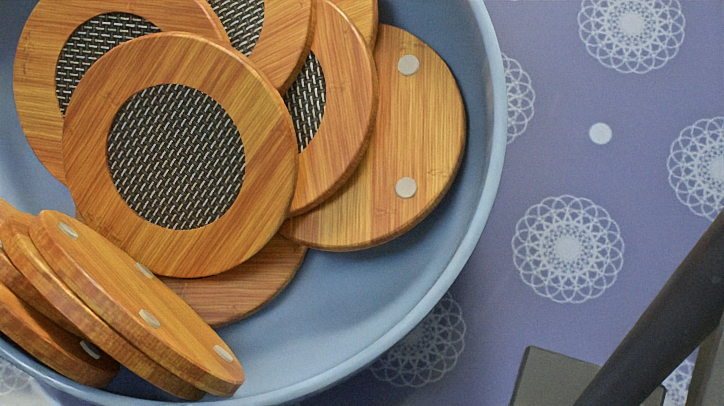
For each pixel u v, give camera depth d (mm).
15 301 554
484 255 675
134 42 624
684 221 680
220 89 619
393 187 637
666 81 699
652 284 671
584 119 694
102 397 574
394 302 642
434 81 647
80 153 641
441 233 647
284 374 635
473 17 623
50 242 562
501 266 674
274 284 650
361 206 638
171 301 624
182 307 630
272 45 638
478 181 625
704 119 694
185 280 651
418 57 653
